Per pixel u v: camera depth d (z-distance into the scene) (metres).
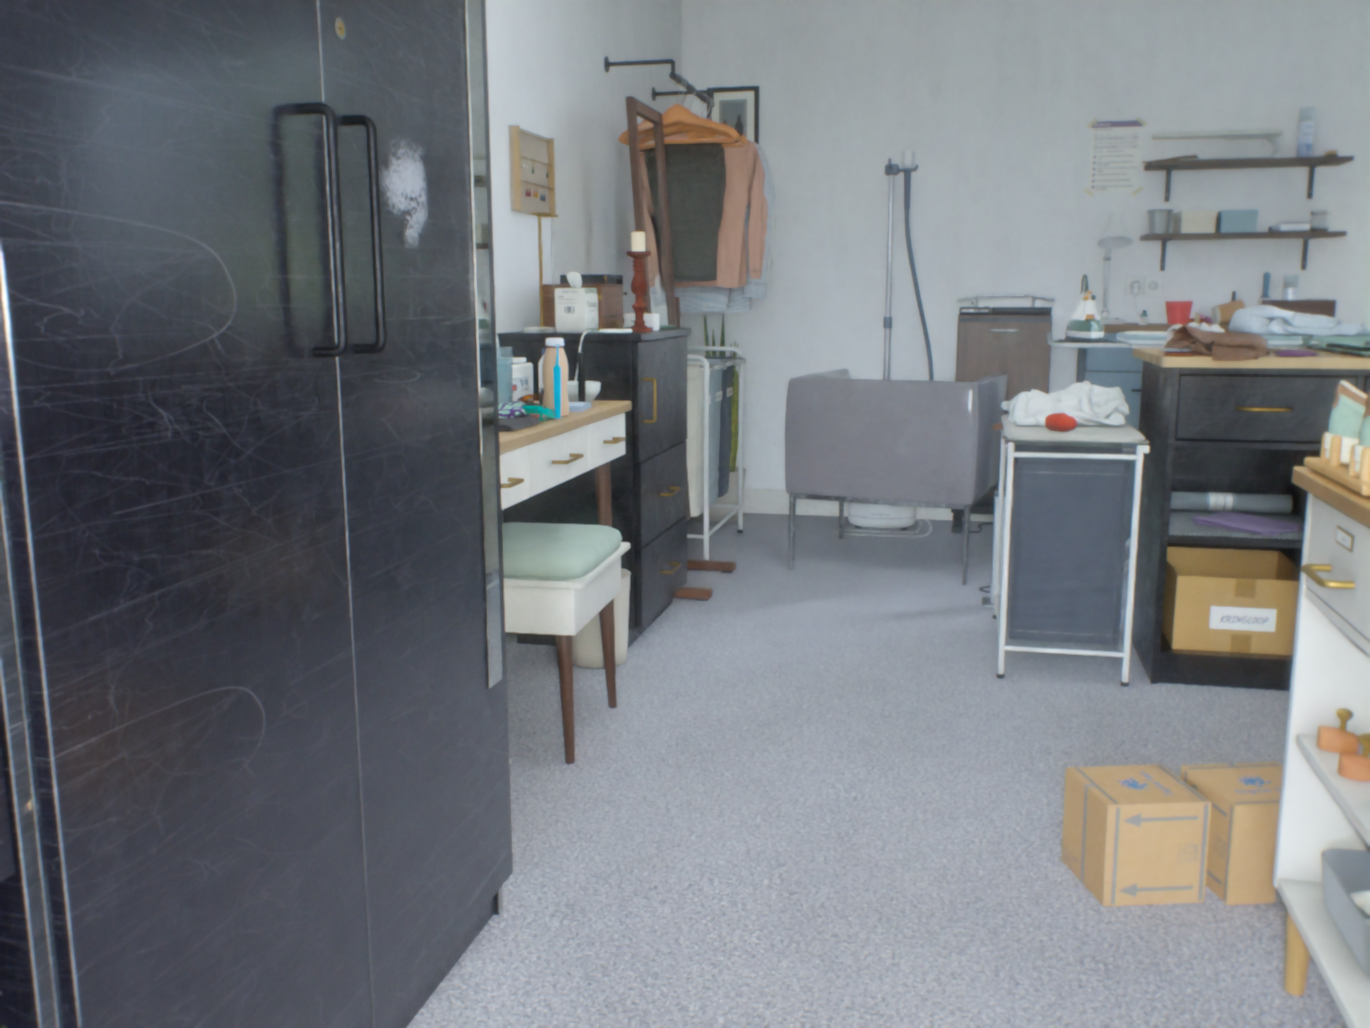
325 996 1.446
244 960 1.276
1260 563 3.568
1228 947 1.948
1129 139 5.217
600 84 4.395
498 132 3.477
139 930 1.108
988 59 5.287
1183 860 2.069
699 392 4.622
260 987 1.308
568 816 2.448
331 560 1.421
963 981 1.854
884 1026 1.740
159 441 1.110
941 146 5.393
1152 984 1.844
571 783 2.614
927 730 2.925
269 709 1.305
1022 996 1.814
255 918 1.294
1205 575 3.608
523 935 1.992
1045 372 5.331
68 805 1.013
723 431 5.117
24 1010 1.021
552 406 2.787
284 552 1.322
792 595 4.250
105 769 1.056
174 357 1.126
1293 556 3.546
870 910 2.069
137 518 1.084
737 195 4.908
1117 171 5.250
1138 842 2.057
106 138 1.027
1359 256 5.101
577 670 3.405
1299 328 3.669
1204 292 5.260
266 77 1.254
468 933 1.948
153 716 1.116
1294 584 3.186
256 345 1.255
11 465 0.951
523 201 3.654
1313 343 3.555
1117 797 2.077
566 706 2.701
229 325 1.208
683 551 4.059
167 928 1.148
